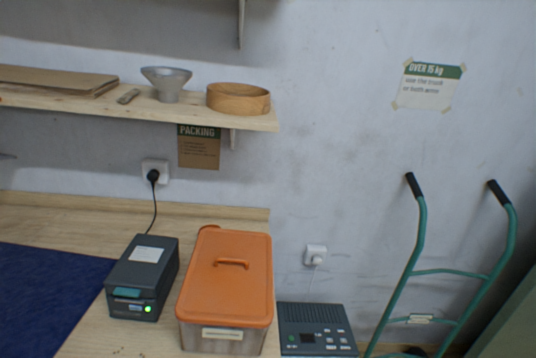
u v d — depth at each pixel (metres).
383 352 1.643
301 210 1.149
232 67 0.878
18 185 1.028
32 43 0.818
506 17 0.853
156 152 0.997
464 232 1.253
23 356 0.615
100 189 1.054
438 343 1.651
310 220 1.175
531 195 1.176
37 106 0.640
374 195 1.133
